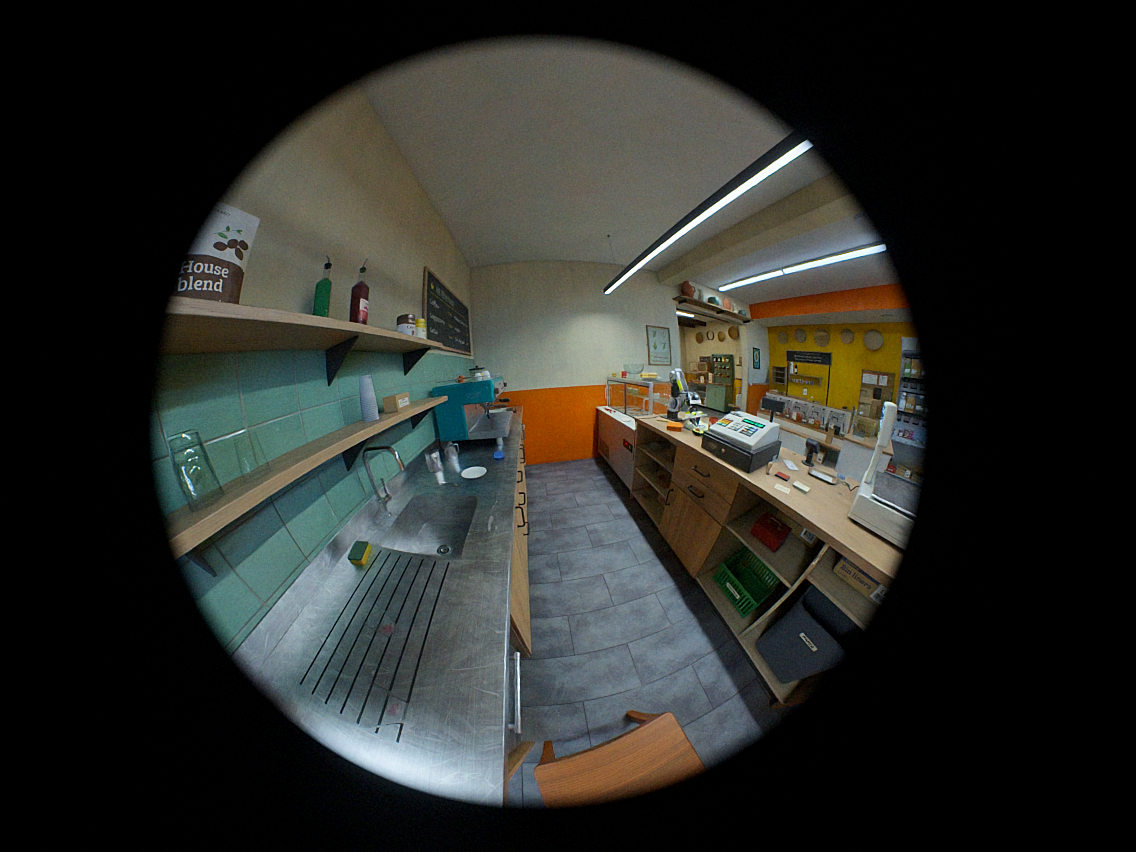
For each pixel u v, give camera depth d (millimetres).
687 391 1407
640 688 331
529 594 1107
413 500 839
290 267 194
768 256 949
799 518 284
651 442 1934
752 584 556
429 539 782
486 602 367
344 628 172
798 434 1199
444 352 1724
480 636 270
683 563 1010
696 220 590
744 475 643
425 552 698
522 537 1186
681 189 700
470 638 261
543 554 1493
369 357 720
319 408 436
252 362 160
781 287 1385
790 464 550
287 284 209
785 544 396
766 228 510
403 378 1040
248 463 150
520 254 2276
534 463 3227
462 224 1397
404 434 1028
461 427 1428
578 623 842
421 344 896
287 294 223
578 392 3008
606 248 2082
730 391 4681
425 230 1010
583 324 2779
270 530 168
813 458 972
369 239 508
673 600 820
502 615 332
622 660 528
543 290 2632
